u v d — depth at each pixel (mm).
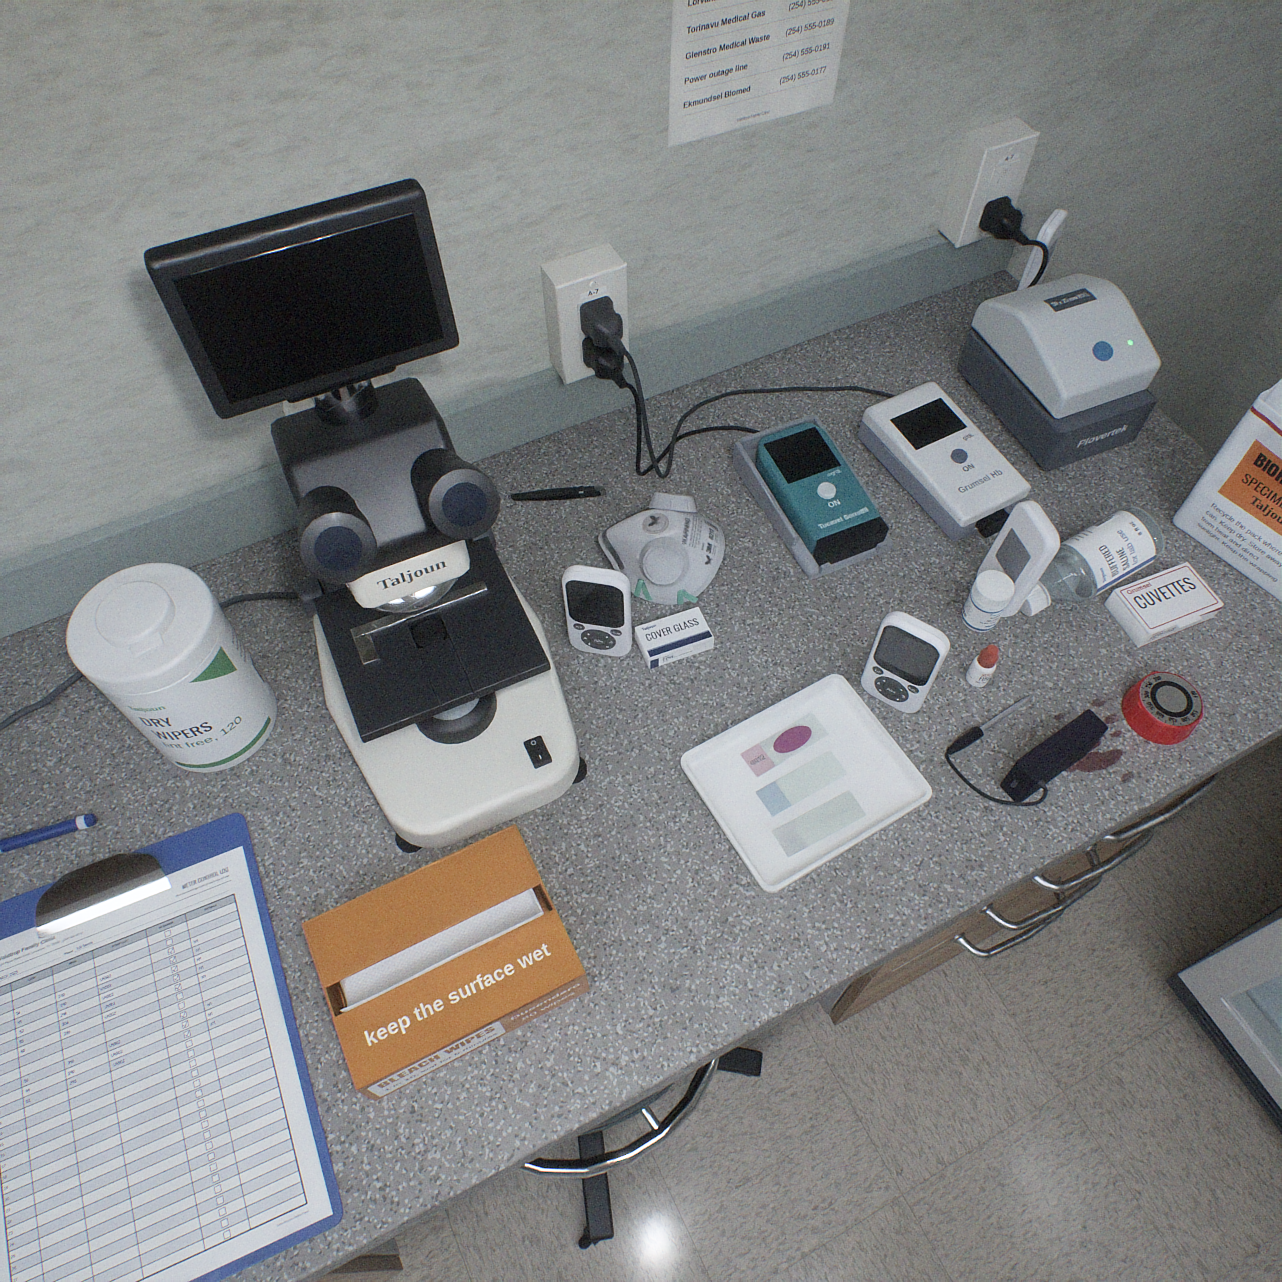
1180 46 1034
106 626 686
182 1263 621
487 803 745
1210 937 1641
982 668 834
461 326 881
